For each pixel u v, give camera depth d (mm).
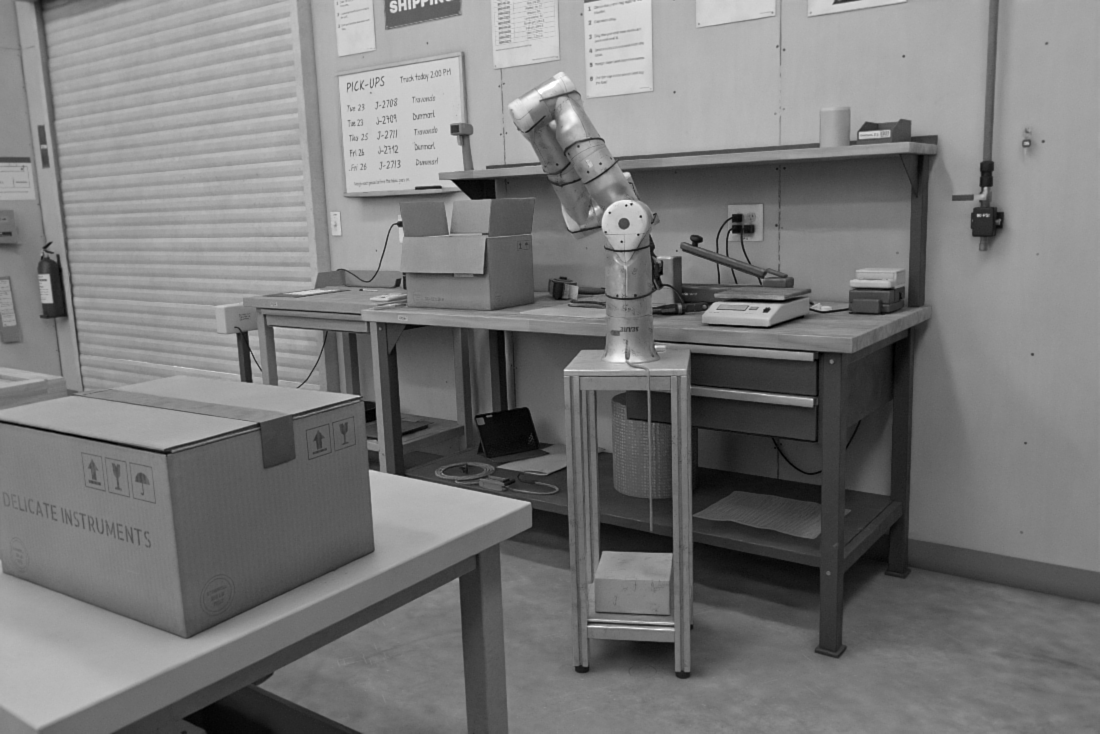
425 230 3510
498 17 3800
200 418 1135
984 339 2902
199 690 1056
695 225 3428
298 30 4397
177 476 1009
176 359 5498
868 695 2360
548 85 2468
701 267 3441
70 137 5857
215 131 4972
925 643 2619
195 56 4988
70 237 6043
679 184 3440
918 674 2453
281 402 1212
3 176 6091
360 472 1243
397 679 2525
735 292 2733
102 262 5844
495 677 1487
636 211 2365
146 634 1049
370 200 4414
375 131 4300
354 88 4336
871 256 3067
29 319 6290
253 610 1102
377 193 4271
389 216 4357
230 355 5170
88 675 959
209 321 5242
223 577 1068
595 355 2587
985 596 2906
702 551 3358
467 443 4156
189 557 1028
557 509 3138
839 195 3097
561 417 3942
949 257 2925
